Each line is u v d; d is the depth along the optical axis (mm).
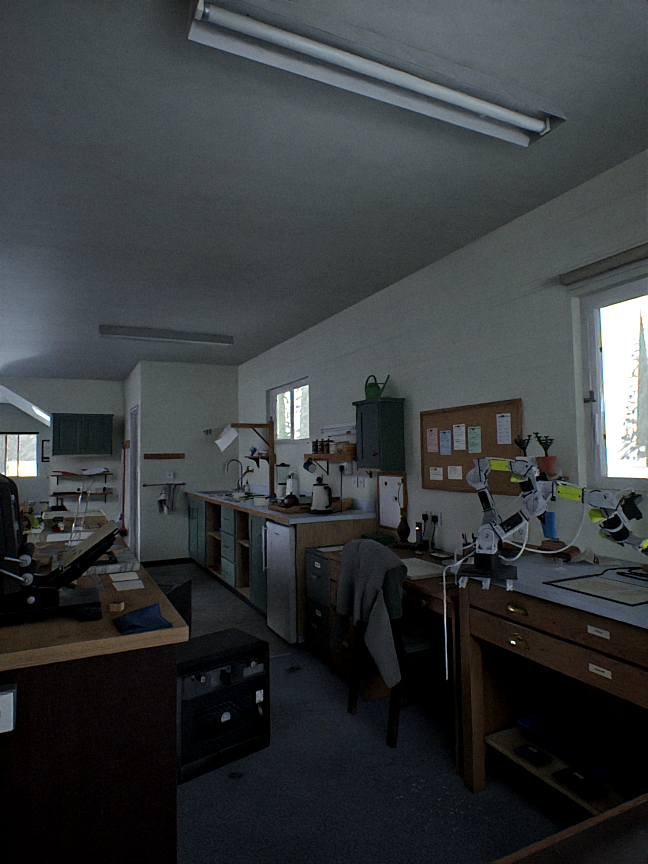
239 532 5065
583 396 2513
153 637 1427
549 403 2625
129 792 1390
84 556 1556
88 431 7990
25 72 1707
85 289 3901
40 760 1308
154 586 1926
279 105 1887
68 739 1336
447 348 3327
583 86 1813
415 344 3630
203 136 2063
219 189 2473
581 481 2479
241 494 5565
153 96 1830
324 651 3466
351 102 1877
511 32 1576
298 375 5428
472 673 2156
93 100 1846
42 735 1313
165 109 1899
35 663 1306
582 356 2519
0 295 4012
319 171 2330
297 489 4614
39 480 11728
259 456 6003
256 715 2460
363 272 3629
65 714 1337
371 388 3848
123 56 1646
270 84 1780
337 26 1490
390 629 2460
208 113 1925
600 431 2448
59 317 4659
